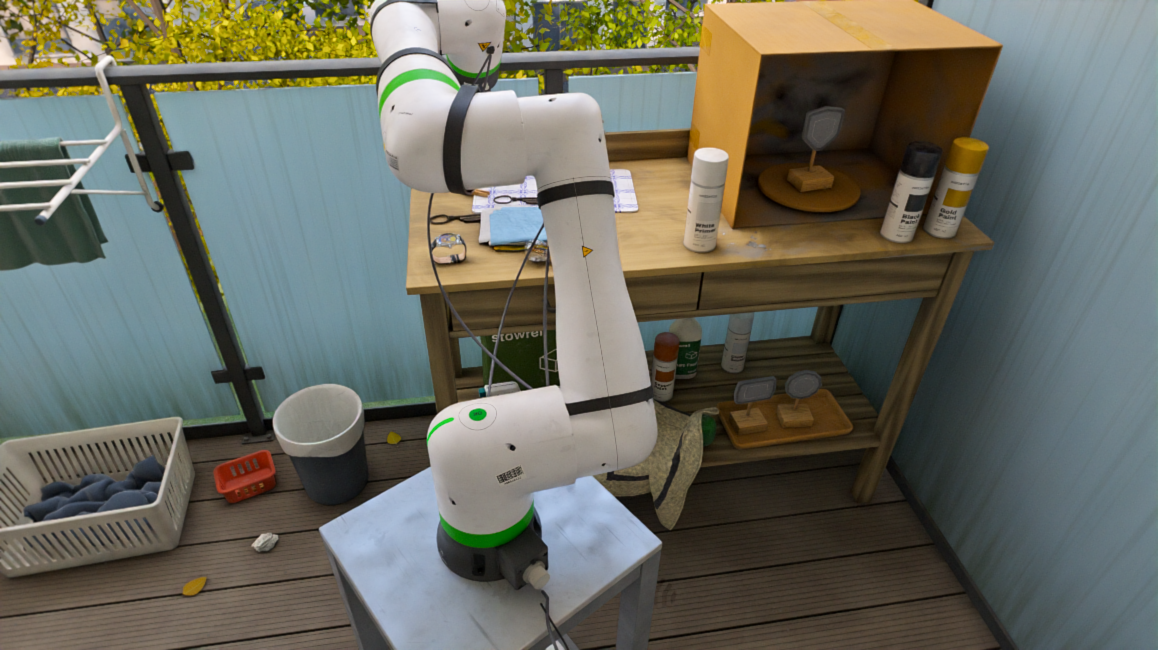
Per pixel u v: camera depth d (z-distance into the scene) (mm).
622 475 1770
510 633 954
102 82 1487
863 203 1599
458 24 1233
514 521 973
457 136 895
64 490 1929
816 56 1662
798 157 1783
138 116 1561
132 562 1829
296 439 1962
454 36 1243
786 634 1708
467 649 936
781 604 1770
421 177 915
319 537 1898
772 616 1744
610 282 960
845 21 1462
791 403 1968
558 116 943
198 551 1858
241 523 1928
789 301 1526
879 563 1866
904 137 1679
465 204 1571
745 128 1388
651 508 1991
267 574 1809
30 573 1792
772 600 1778
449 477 905
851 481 2080
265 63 1556
